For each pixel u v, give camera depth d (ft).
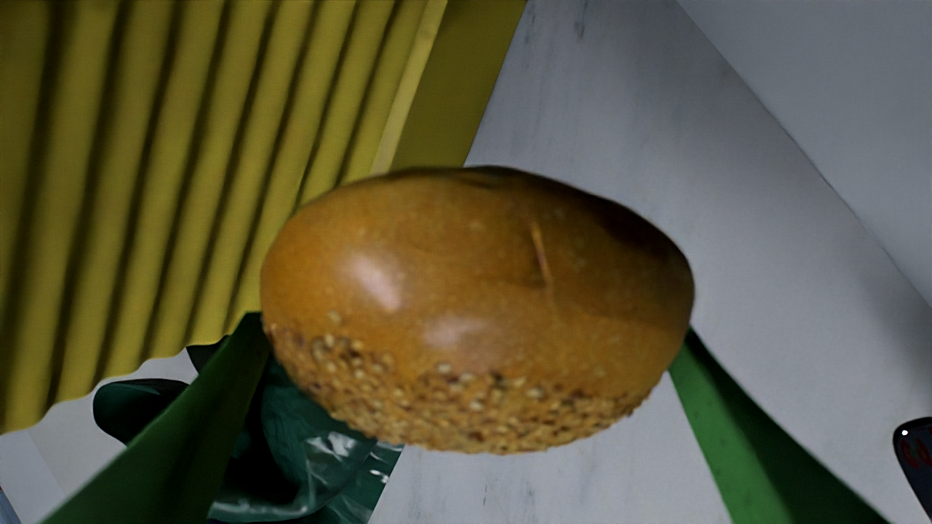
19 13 0.357
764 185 0.827
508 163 0.965
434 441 0.335
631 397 0.317
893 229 0.779
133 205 0.518
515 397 0.281
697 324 0.888
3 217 0.402
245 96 0.576
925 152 0.754
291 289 0.290
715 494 0.913
